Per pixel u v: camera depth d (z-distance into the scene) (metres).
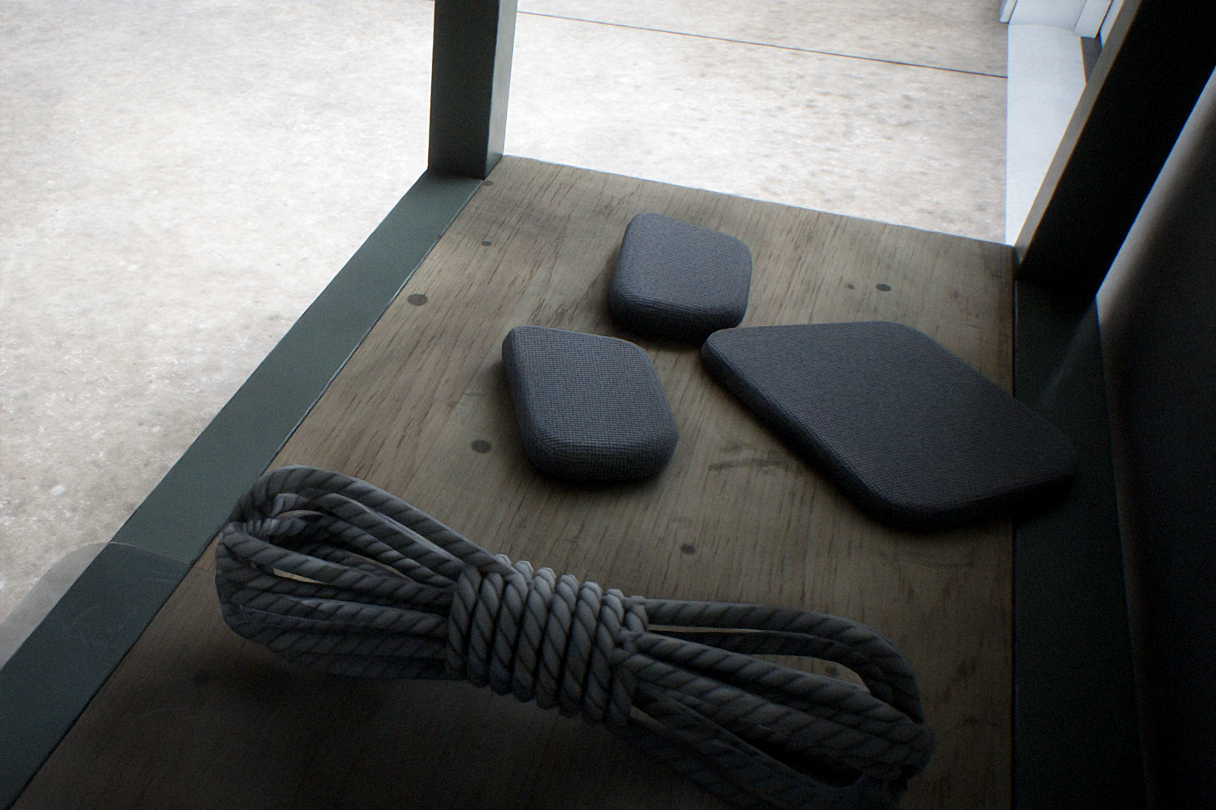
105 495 0.835
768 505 0.521
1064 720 0.428
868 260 0.683
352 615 0.398
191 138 1.299
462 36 0.720
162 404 0.918
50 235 1.133
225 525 0.431
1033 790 0.406
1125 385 0.620
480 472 0.543
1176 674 0.456
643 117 1.317
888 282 0.664
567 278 0.675
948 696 0.437
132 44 1.527
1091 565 0.489
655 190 0.757
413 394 0.591
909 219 1.122
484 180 0.778
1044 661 0.450
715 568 0.491
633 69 1.426
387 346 0.625
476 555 0.403
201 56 1.489
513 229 0.721
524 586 0.398
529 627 0.389
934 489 0.506
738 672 0.362
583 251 0.698
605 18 1.565
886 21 1.534
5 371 0.957
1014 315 0.637
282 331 0.994
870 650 0.362
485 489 0.533
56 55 1.503
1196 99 0.573
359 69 1.444
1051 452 0.524
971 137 1.259
